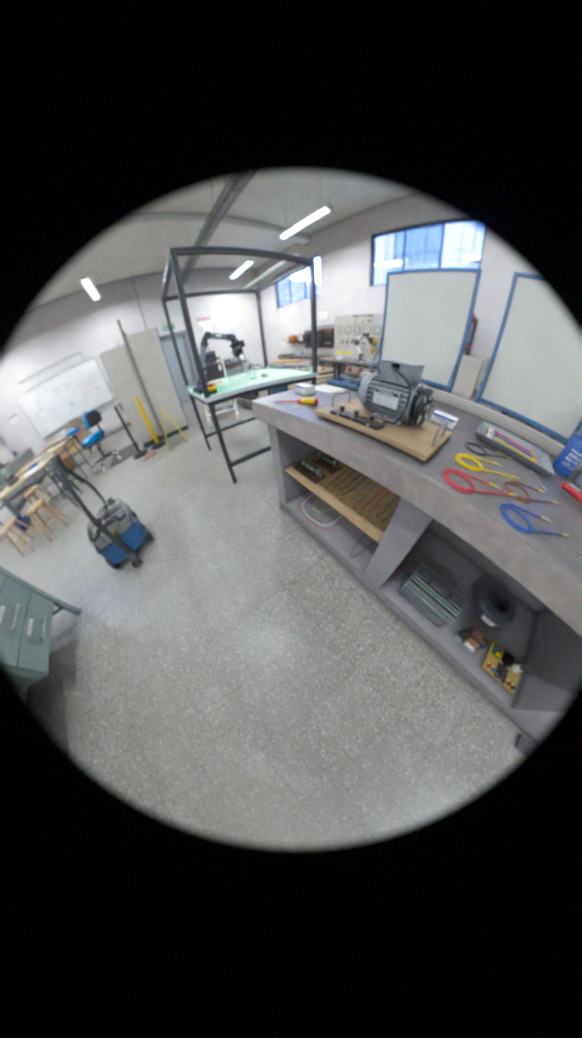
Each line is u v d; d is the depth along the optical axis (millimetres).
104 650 753
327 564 1174
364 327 2807
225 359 4926
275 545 1297
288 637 887
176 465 2197
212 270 3116
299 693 695
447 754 394
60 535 1455
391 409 533
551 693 273
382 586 945
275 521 1447
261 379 1514
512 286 362
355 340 2878
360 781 395
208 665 781
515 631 619
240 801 345
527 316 397
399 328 989
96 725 450
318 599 1023
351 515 919
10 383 1554
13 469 1928
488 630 671
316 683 723
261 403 865
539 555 226
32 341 1518
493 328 1424
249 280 3808
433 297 700
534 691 349
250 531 1393
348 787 383
